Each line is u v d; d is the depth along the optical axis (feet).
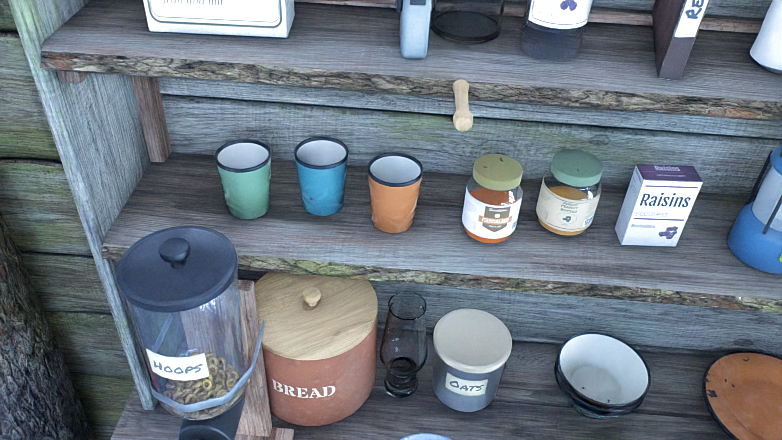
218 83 3.078
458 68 2.234
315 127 3.191
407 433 3.521
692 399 3.767
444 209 3.064
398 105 3.083
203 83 3.084
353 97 3.074
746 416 3.644
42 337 4.000
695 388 3.828
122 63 2.241
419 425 3.562
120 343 4.508
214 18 2.311
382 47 2.336
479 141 3.175
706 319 3.827
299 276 3.556
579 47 2.404
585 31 2.516
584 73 2.243
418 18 2.163
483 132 3.141
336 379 3.313
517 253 2.849
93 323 4.417
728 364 3.864
